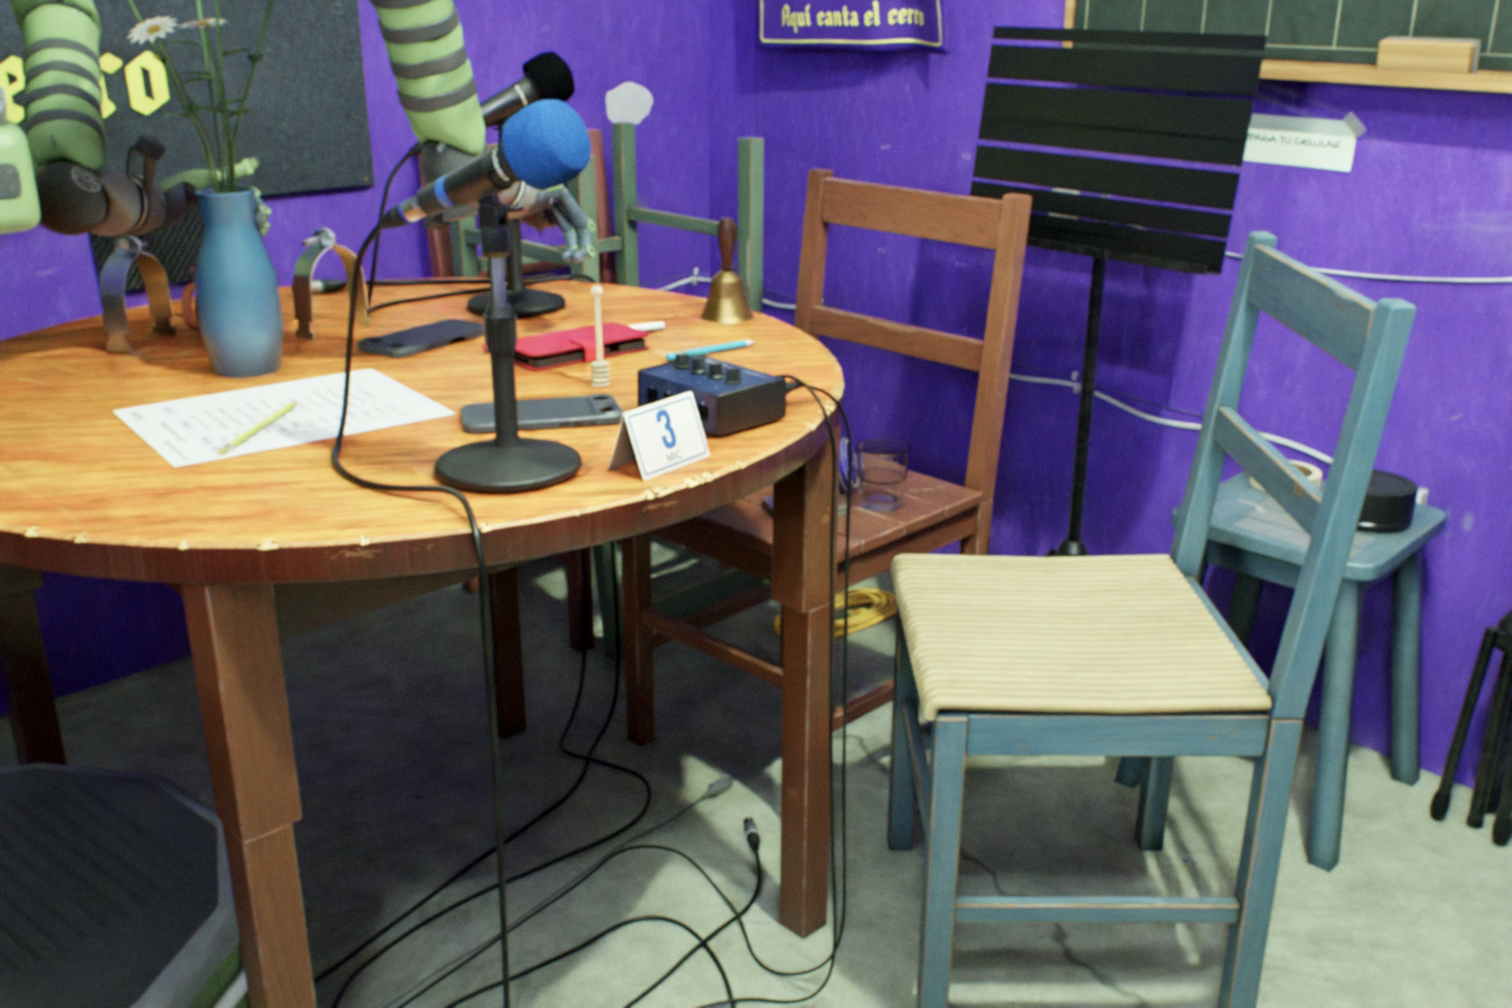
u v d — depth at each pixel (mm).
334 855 1985
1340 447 1410
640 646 2206
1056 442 2584
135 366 1599
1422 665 2173
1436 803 2065
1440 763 2190
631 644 2211
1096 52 2071
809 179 2251
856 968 1765
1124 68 2041
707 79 3030
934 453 2812
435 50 1383
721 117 3031
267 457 1302
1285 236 2168
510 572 2204
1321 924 1851
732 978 1746
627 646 2220
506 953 1258
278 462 1289
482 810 2093
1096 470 2533
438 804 2108
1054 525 2634
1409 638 2080
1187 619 1685
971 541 2133
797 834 1768
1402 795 2144
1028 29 2151
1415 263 2035
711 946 1803
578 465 1258
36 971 1356
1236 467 2326
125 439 1350
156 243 2307
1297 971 1763
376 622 2696
